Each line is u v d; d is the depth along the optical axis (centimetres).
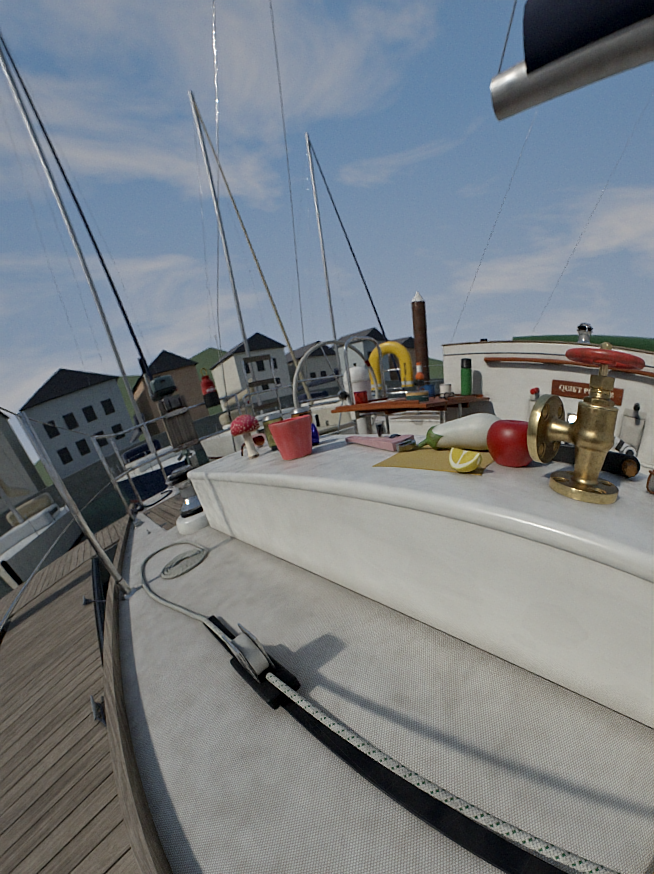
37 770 90.4
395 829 30.4
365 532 48.8
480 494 35.0
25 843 63.3
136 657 53.6
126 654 54.6
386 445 57.2
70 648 165.8
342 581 63.6
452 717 40.8
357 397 146.6
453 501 34.5
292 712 41.5
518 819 29.9
